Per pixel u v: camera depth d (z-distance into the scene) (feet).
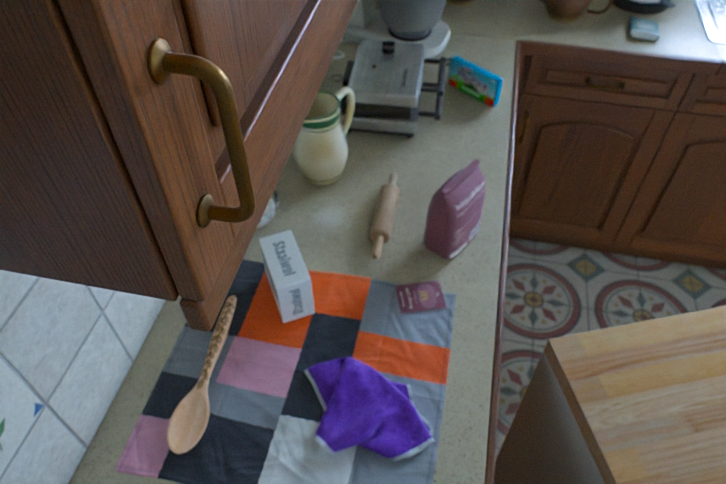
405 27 5.030
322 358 3.216
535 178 6.671
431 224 3.549
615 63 5.352
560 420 3.220
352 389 3.019
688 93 5.513
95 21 0.793
